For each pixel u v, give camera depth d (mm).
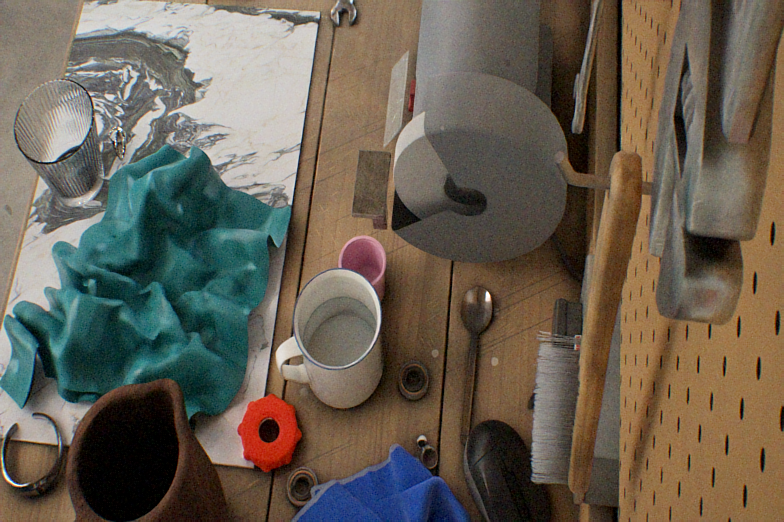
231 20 1323
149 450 1022
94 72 1303
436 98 999
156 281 1162
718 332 435
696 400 475
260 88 1280
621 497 736
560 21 1301
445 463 1089
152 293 1143
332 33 1312
